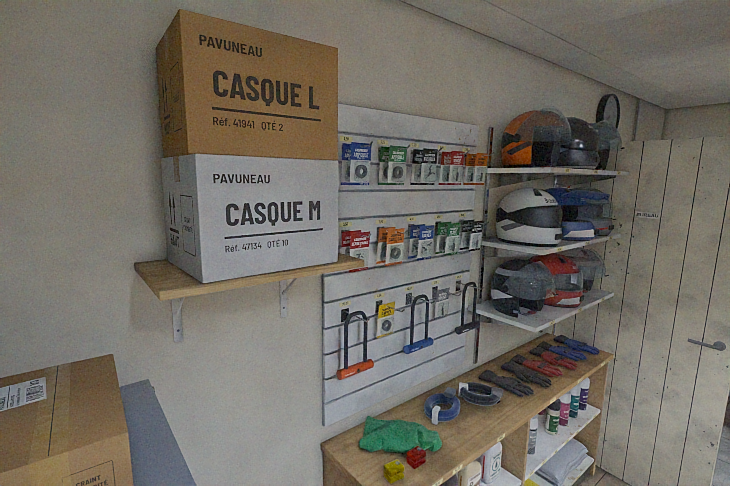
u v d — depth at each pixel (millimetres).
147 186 993
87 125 899
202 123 775
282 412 1351
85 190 914
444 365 1876
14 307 863
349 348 1477
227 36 779
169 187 935
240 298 1194
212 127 787
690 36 1730
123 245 978
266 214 882
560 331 2611
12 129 820
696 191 1961
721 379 1945
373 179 1433
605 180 2302
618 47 1883
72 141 886
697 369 2021
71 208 902
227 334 1184
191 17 736
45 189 868
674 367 2102
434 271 1728
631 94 2892
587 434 2415
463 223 1746
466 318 1936
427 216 1647
